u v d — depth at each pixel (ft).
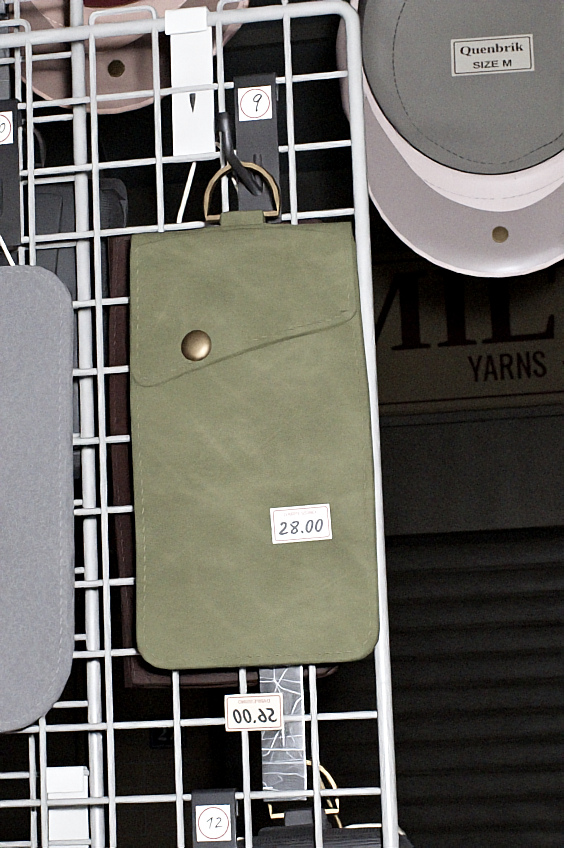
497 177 3.987
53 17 3.811
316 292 2.555
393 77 4.237
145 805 18.303
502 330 18.753
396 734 18.624
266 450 2.537
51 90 3.774
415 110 4.197
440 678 18.624
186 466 2.549
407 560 18.830
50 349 2.603
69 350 2.605
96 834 2.838
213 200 18.919
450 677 18.608
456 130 4.159
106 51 3.765
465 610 18.667
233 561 2.524
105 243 3.065
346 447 2.531
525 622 18.566
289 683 2.641
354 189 2.699
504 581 18.639
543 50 4.231
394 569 18.843
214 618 2.518
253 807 18.795
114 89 3.738
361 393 2.539
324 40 18.009
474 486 18.560
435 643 18.674
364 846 2.673
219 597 2.520
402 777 18.564
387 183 4.018
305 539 2.518
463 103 4.193
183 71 2.787
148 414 2.570
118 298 2.746
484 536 18.776
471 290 18.859
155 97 2.767
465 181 3.997
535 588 18.581
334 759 18.695
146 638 2.528
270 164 2.725
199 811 2.617
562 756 18.324
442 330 18.856
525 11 4.279
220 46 2.760
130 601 2.789
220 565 2.525
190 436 2.553
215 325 2.562
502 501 18.494
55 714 19.237
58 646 2.551
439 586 18.741
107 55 3.762
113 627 18.589
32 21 3.823
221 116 2.530
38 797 19.155
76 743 19.089
